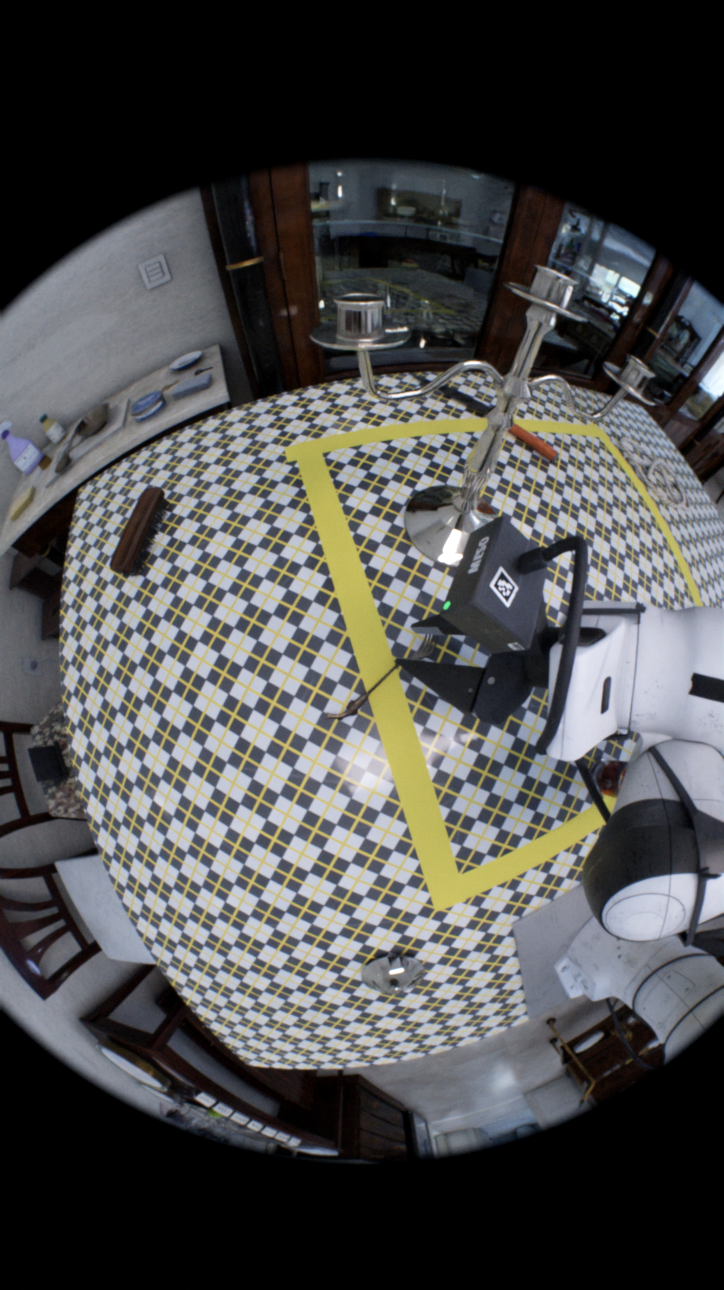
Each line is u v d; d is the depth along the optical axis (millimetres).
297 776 335
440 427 437
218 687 353
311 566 382
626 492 428
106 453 491
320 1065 219
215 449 427
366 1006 265
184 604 373
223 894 303
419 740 344
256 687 354
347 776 336
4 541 458
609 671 144
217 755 338
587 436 457
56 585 1112
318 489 405
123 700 348
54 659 1084
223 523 396
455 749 342
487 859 316
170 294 326
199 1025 518
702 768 105
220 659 359
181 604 373
